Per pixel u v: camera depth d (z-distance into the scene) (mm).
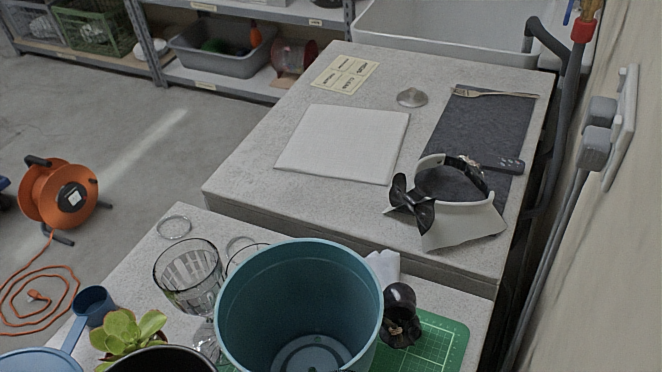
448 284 792
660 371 214
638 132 401
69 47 3050
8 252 1997
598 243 445
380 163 924
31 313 1765
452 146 946
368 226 822
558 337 530
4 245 2026
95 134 2539
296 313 656
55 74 3024
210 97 2707
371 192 878
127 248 1963
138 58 2844
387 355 653
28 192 1916
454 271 764
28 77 3023
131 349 590
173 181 2231
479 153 925
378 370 639
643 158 358
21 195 1893
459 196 850
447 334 668
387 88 1111
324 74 1170
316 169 925
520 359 922
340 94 1109
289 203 874
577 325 438
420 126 1003
